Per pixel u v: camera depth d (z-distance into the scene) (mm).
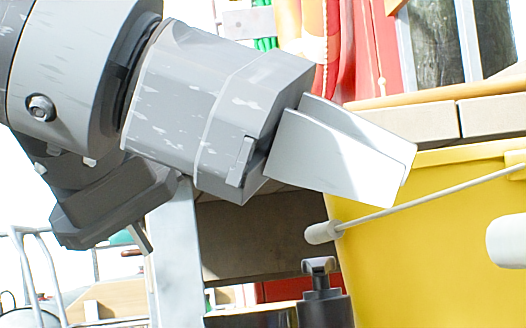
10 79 681
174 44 683
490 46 4151
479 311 1128
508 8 4242
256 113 646
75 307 5654
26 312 5489
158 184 1325
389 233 1156
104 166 1265
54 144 709
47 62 674
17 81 680
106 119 692
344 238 1207
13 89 683
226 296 5704
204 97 662
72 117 681
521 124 1524
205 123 664
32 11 676
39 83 677
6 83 682
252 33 3782
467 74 2398
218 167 649
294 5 3631
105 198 1310
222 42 724
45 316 5494
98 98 678
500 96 1524
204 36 722
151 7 711
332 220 1180
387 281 1166
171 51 672
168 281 1505
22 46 675
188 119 666
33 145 1240
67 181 1267
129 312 5669
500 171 1103
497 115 1522
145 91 667
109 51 670
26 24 675
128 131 673
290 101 696
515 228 517
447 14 4126
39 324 4582
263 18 3787
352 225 1159
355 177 673
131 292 5675
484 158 1116
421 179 1134
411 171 1137
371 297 1185
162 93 666
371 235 1170
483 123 1520
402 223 1147
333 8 3113
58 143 703
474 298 1128
